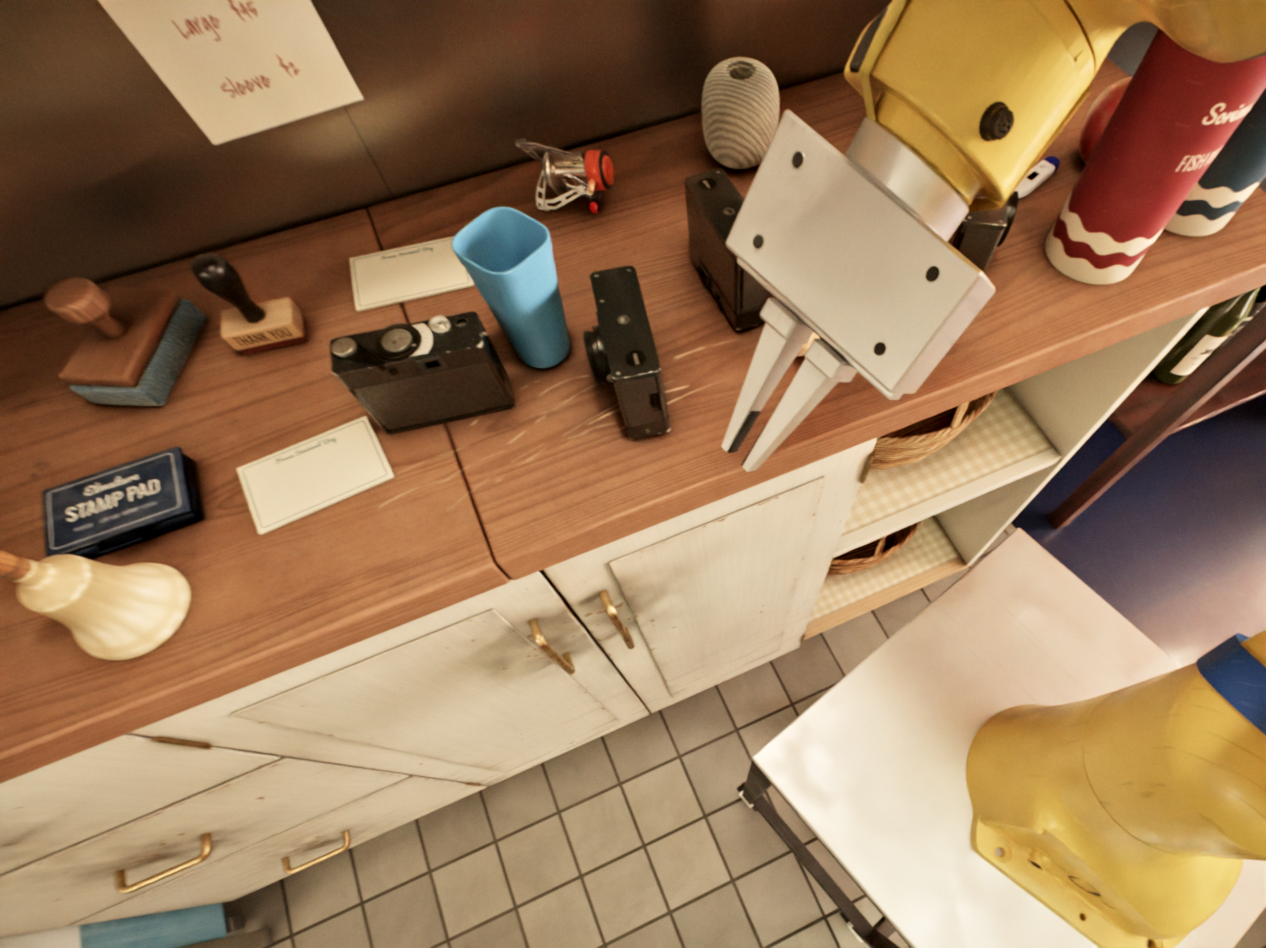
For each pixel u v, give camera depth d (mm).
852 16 592
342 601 412
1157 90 400
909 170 230
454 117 526
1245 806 247
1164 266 530
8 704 385
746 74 524
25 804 477
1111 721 319
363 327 501
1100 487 1280
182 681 391
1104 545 1448
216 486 445
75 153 447
